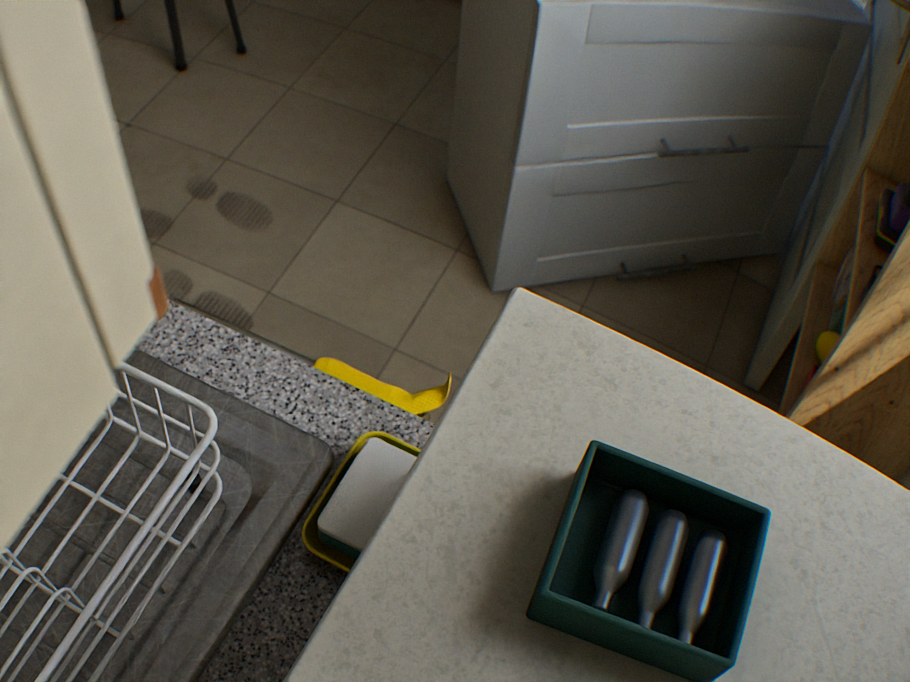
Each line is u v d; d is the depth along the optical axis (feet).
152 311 0.610
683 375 1.596
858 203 4.036
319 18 7.986
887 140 3.578
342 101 7.412
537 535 1.479
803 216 6.082
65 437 0.568
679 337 6.150
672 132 5.145
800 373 4.219
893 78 3.434
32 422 0.526
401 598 1.449
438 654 1.403
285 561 2.469
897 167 3.657
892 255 2.810
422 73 7.534
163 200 7.016
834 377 3.498
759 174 5.573
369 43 7.766
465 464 1.546
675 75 4.733
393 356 6.221
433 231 6.697
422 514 1.511
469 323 6.305
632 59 4.606
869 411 3.496
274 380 2.726
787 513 1.456
